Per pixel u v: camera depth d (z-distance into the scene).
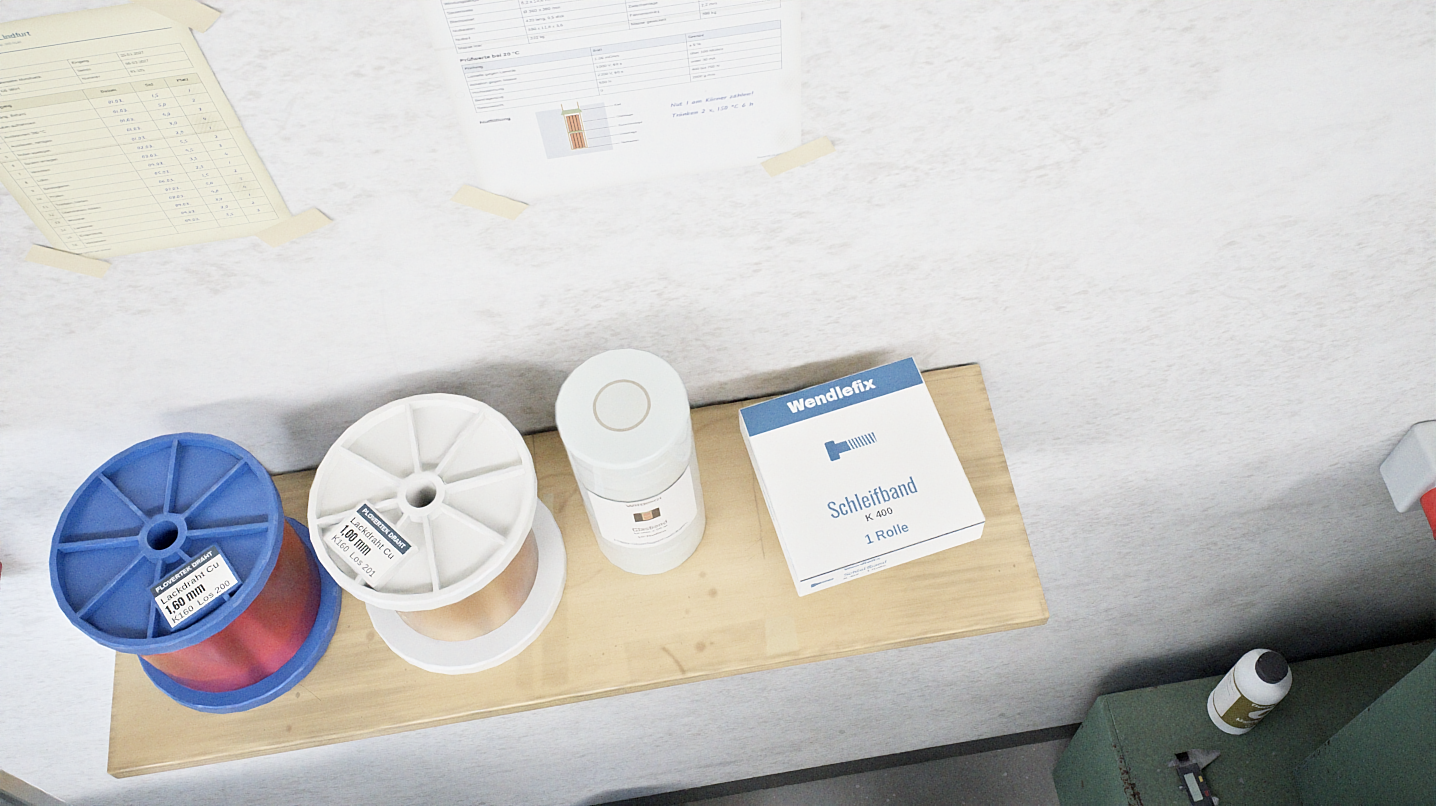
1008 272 1.087
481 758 1.998
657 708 1.928
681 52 0.816
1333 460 1.527
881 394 1.109
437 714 1.064
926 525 1.050
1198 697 1.985
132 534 0.987
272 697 1.070
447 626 1.042
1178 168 1.001
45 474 1.123
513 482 0.995
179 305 0.956
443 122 0.838
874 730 2.208
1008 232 1.038
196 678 1.027
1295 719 1.963
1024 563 1.105
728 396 1.190
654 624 1.092
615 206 0.935
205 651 0.990
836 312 1.098
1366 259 1.157
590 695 1.072
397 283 0.973
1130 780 1.932
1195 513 1.602
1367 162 1.032
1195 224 1.069
